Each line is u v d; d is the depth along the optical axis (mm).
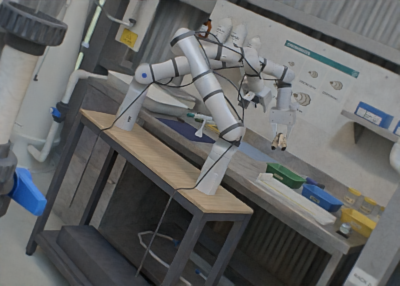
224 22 3473
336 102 3132
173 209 3590
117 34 4071
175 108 3114
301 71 3276
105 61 4301
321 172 3044
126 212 3246
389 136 2741
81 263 2661
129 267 2684
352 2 3294
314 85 3220
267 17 3653
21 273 2700
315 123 3200
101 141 3157
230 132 2212
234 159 2786
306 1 3468
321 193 2718
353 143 3056
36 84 3782
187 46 2252
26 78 678
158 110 3021
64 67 3811
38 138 3861
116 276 2553
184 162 2592
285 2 3571
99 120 2647
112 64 4252
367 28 3220
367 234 2440
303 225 2347
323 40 3407
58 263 2683
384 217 1571
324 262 3278
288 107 2786
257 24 3482
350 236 2363
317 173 3057
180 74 2627
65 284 2775
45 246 2769
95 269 2589
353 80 3080
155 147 2621
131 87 2652
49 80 3785
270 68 2689
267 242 3542
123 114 2663
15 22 632
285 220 2441
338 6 3361
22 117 3799
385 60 3153
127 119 2665
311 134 3210
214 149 2263
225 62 2605
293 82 3303
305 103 3246
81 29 3825
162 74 2607
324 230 2290
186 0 3857
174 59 2609
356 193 2808
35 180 3792
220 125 2228
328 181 3016
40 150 3908
